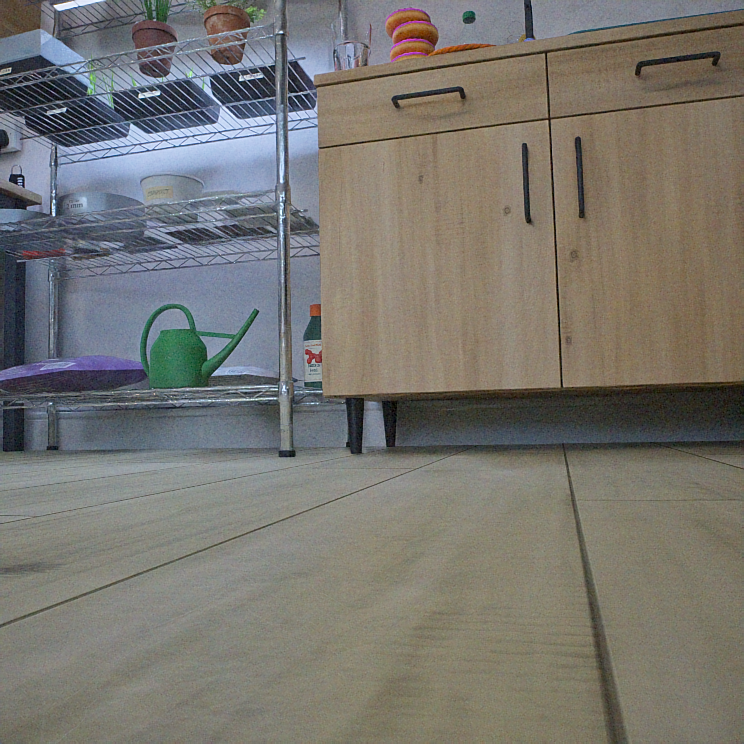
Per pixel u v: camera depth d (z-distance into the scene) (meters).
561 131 1.244
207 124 1.825
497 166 1.271
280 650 0.199
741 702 0.153
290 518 0.472
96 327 1.968
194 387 1.358
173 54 1.412
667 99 1.199
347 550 0.351
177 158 1.930
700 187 1.178
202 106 1.737
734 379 1.147
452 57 1.301
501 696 0.162
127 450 1.805
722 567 0.288
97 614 0.240
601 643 0.197
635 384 1.188
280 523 0.450
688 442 1.466
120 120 1.851
